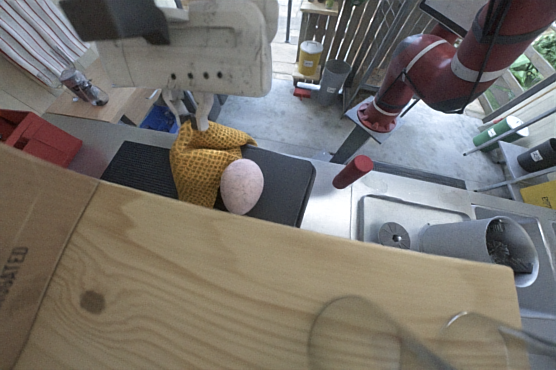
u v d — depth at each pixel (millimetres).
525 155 1191
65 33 712
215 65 135
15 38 532
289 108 1944
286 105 1964
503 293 103
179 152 176
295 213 206
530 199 1082
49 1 603
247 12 110
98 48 137
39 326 92
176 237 123
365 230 514
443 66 347
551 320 383
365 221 526
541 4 146
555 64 2016
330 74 1562
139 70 148
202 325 100
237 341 97
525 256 320
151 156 628
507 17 174
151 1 89
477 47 233
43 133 507
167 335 97
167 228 126
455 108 374
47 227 103
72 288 105
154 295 107
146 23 90
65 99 795
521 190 1154
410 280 111
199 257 118
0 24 482
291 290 109
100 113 740
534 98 1357
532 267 294
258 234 125
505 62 226
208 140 217
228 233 125
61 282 106
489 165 1636
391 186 584
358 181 592
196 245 121
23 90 651
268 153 257
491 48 213
